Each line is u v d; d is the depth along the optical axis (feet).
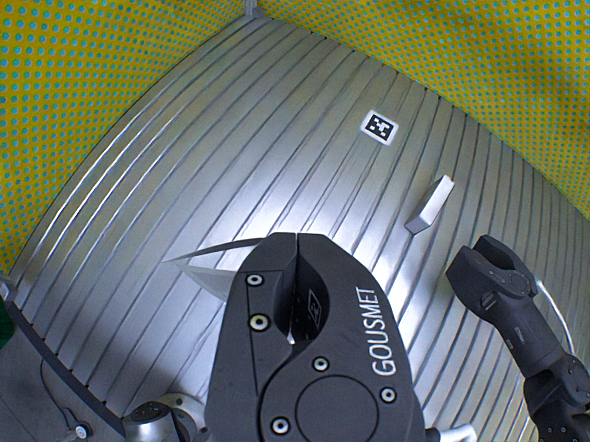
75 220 1.378
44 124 1.091
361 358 0.240
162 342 1.218
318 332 0.372
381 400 0.200
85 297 1.245
